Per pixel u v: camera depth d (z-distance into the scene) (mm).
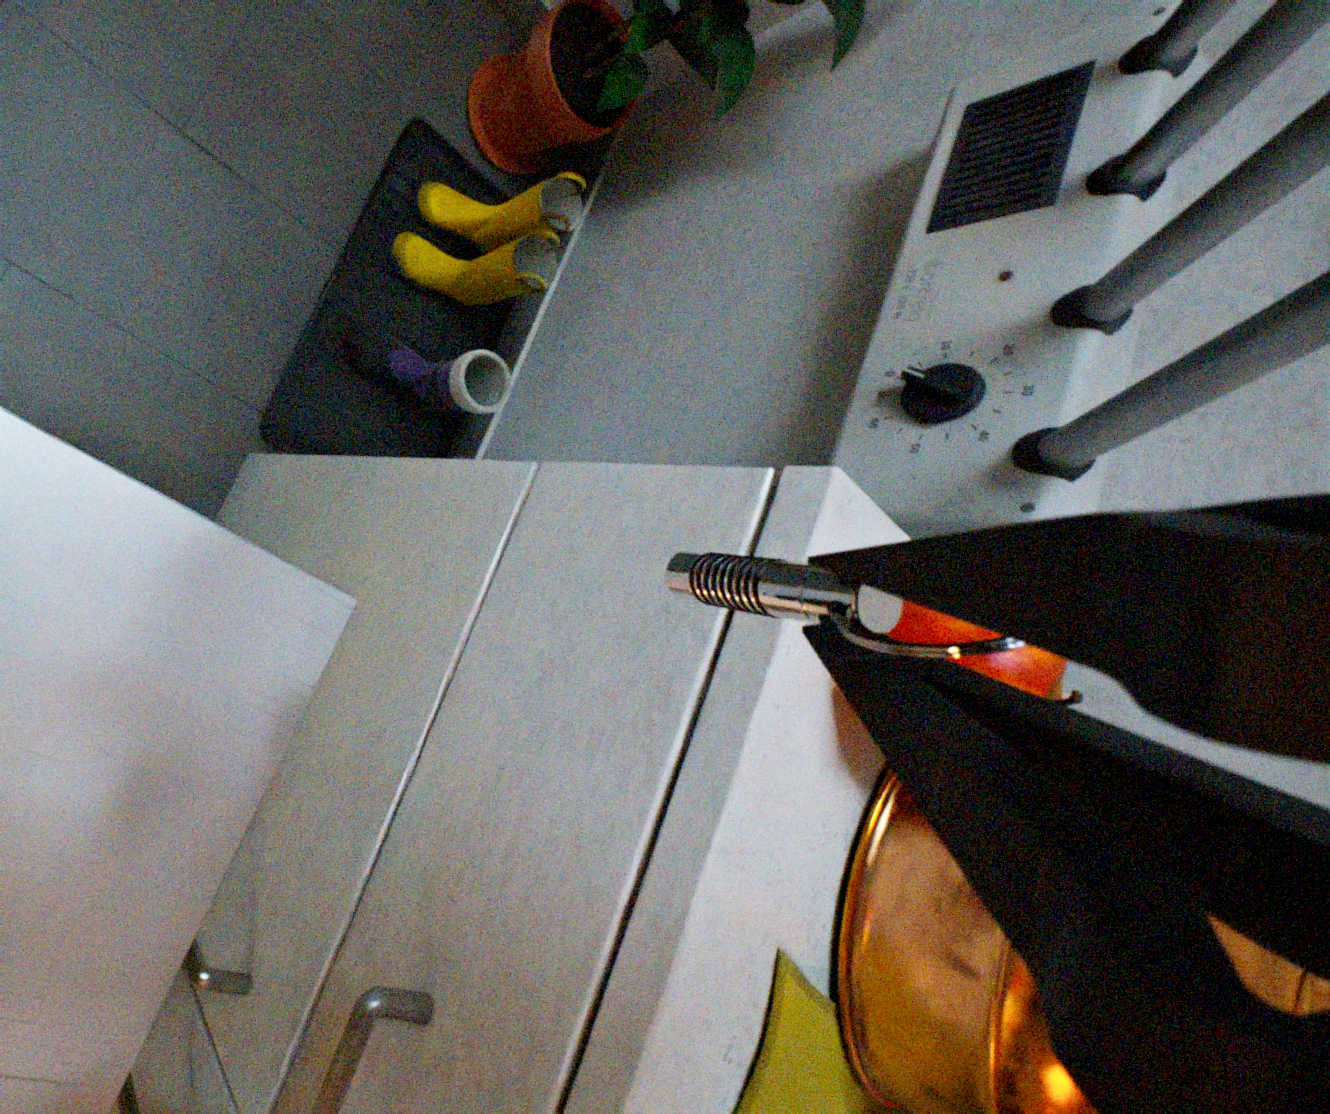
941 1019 255
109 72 923
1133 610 69
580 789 300
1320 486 419
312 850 428
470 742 364
